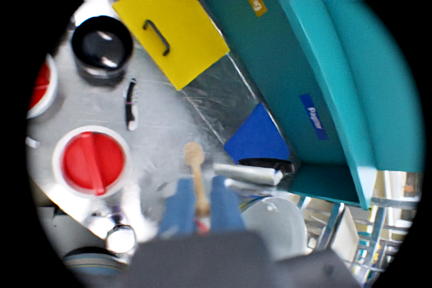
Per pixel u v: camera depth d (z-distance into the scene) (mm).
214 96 530
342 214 672
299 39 295
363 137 463
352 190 566
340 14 345
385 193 2333
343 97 371
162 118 436
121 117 380
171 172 447
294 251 278
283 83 574
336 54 361
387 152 505
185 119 473
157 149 427
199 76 501
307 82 521
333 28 364
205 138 509
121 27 320
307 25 285
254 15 465
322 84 330
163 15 429
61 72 306
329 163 704
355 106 424
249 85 620
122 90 381
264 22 465
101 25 314
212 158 522
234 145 564
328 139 623
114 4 355
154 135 424
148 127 415
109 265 608
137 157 399
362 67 396
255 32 502
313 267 51
